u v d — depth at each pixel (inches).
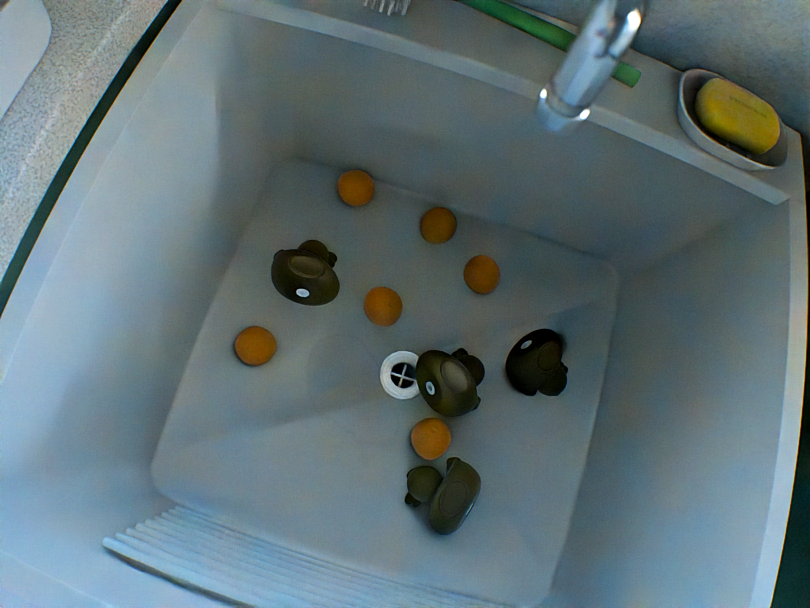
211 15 16.77
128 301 17.96
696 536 16.05
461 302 27.48
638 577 18.17
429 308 27.22
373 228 28.10
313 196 28.25
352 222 28.07
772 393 14.93
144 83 14.98
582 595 21.29
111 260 16.11
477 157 24.34
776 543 13.08
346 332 26.46
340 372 25.89
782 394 14.47
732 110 15.36
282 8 16.29
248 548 18.73
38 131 12.82
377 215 28.32
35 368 13.55
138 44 15.82
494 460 25.48
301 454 24.66
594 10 6.57
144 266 18.39
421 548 24.02
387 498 24.51
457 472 22.65
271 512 23.79
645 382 22.95
